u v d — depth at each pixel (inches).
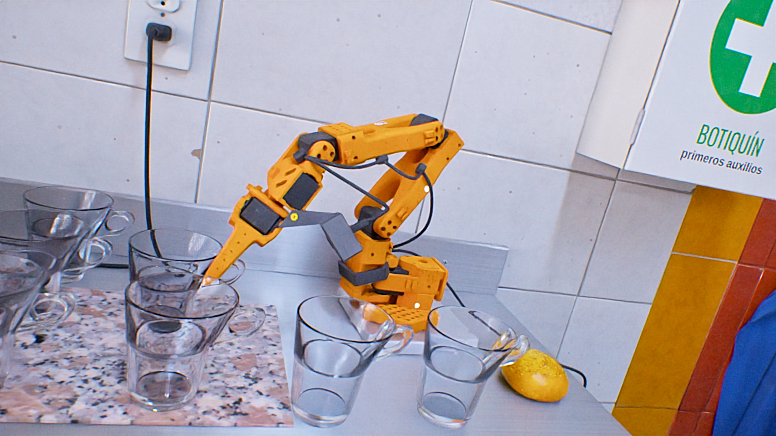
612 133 30.77
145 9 25.41
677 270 38.91
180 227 28.56
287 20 27.39
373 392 21.65
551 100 32.37
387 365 23.84
